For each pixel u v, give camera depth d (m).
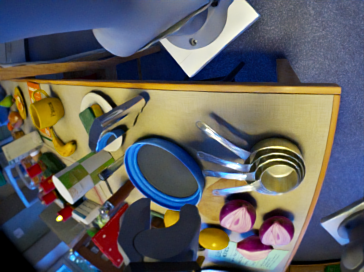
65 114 0.453
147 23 0.143
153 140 0.332
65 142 0.496
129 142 0.384
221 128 0.310
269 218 0.308
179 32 0.207
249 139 0.300
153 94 0.334
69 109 0.438
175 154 0.310
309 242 1.179
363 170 0.938
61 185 0.274
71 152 0.451
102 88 0.372
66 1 0.068
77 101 0.415
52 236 1.413
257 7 0.935
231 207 0.295
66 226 0.752
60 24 0.074
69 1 0.070
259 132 0.293
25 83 0.536
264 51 0.976
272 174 0.298
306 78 0.943
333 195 1.032
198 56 0.276
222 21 0.244
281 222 0.282
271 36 0.949
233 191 0.278
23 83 0.546
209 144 0.324
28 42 1.731
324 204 1.065
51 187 0.442
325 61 0.895
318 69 0.915
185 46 0.265
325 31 0.863
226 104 0.298
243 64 1.002
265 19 0.938
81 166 0.336
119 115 0.261
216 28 0.246
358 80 0.860
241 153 0.264
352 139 0.929
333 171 1.000
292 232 0.268
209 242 0.327
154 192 0.386
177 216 0.352
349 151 0.947
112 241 0.356
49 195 0.526
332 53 0.876
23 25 0.052
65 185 0.275
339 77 0.889
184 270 0.104
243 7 0.243
